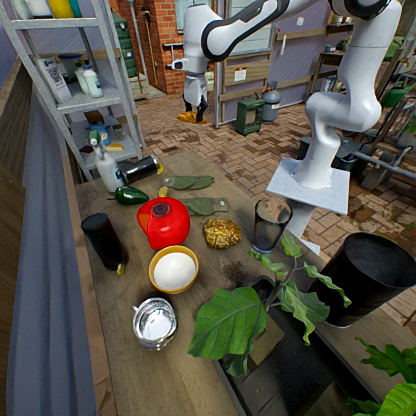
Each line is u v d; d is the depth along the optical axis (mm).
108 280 521
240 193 757
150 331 428
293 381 369
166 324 437
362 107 671
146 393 365
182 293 491
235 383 369
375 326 431
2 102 687
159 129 3293
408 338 415
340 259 351
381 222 1731
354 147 2122
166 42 4101
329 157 840
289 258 552
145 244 600
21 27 896
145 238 616
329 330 427
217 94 2926
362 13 531
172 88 4679
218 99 2968
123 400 360
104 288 506
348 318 394
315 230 1685
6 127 597
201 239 607
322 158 845
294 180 993
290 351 401
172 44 4104
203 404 353
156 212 529
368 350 311
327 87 3642
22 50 933
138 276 526
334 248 1554
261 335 359
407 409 161
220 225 595
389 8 544
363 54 610
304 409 306
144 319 439
